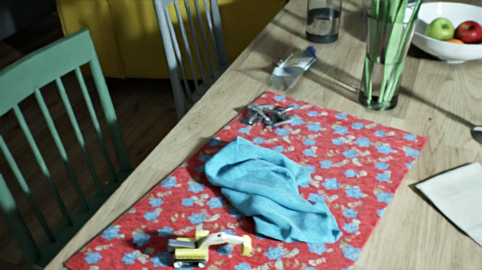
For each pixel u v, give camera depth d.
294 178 0.960
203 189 0.961
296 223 0.863
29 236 1.163
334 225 0.877
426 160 1.033
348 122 1.140
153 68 2.518
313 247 0.841
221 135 1.104
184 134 1.115
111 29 2.374
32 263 1.191
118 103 2.638
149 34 2.374
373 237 0.864
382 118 1.160
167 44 1.576
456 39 1.375
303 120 1.148
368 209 0.913
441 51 1.287
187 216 0.903
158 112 2.564
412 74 1.327
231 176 0.964
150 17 2.314
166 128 2.448
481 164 1.021
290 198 0.899
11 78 1.078
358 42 1.487
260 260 0.820
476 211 0.906
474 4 1.721
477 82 1.290
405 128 1.127
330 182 0.974
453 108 1.192
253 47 1.466
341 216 0.899
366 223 0.885
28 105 2.630
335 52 1.435
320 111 1.178
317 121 1.144
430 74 1.326
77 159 2.257
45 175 1.201
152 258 0.825
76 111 2.579
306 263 0.814
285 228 0.846
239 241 0.795
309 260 0.819
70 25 2.362
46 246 1.234
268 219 0.865
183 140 1.097
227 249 0.839
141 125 2.471
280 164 1.003
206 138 1.102
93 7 2.298
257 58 1.409
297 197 0.914
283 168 0.967
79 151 2.305
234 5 2.242
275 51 1.444
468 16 1.463
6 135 2.412
